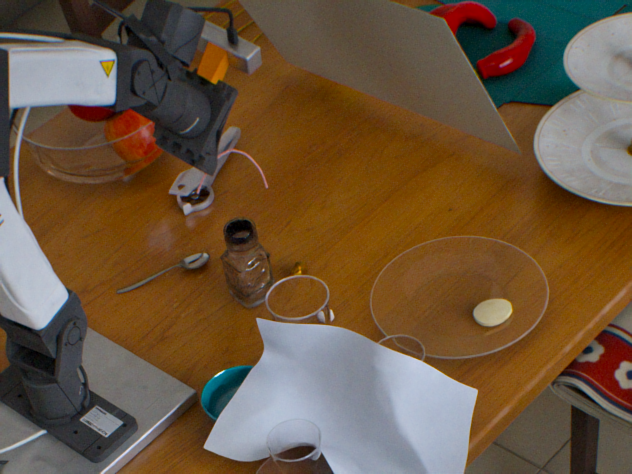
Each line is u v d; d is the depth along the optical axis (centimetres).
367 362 141.1
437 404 142.0
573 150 168.4
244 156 183.1
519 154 174.3
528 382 147.6
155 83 141.4
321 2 163.0
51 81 130.5
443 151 177.2
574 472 209.4
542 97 181.2
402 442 140.0
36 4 371.7
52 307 140.8
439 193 171.5
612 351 184.1
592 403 184.0
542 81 183.6
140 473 147.4
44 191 184.8
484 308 154.5
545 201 167.3
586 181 163.2
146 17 144.2
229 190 178.6
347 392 145.2
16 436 151.8
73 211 180.8
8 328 144.0
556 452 239.0
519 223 165.3
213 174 165.1
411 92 174.0
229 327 160.9
